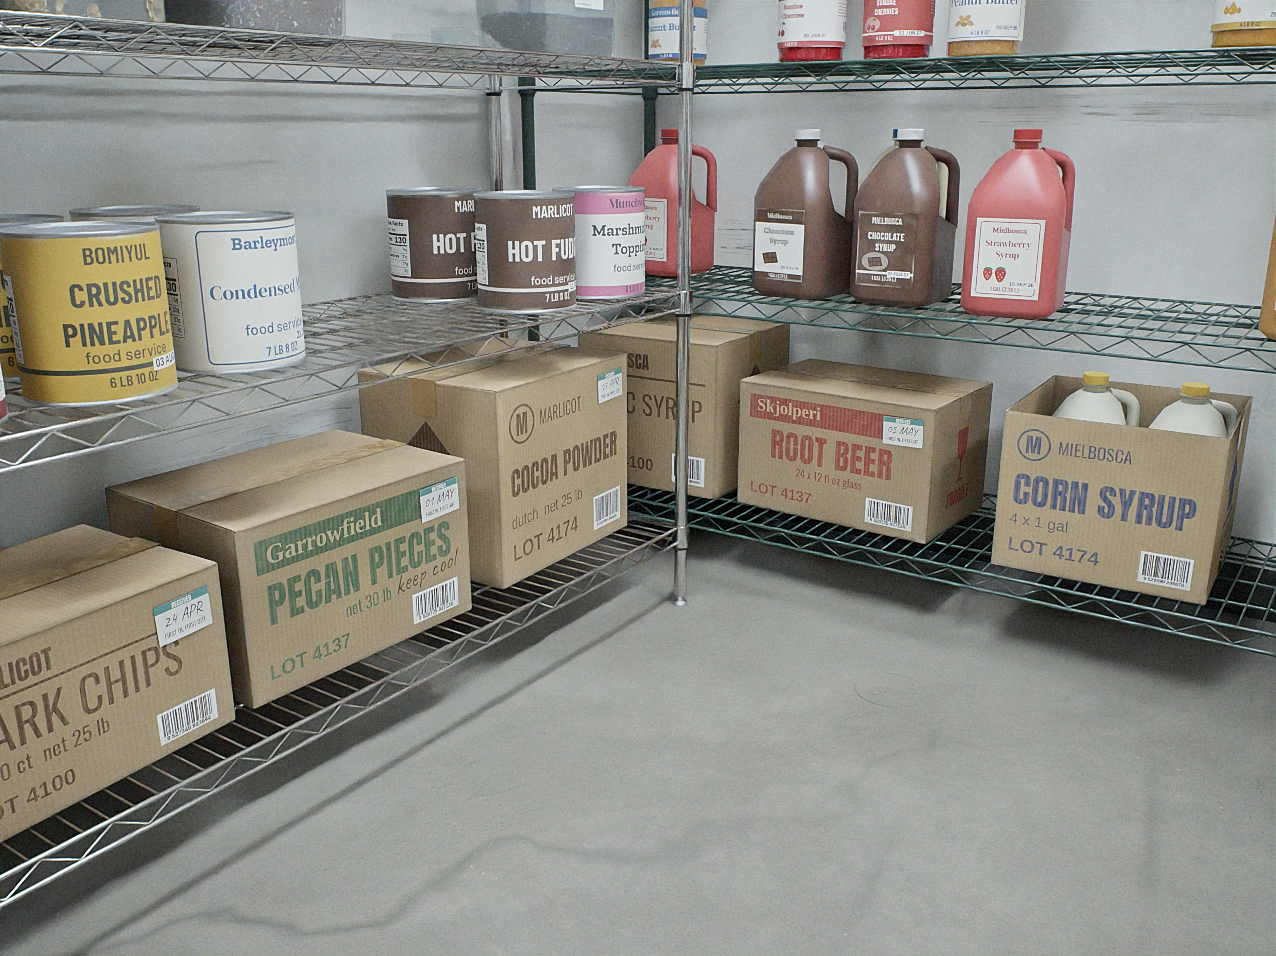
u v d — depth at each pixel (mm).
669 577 2320
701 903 1345
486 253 1765
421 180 2082
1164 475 1762
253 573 1430
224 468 1656
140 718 1320
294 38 1337
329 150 1900
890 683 1876
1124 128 2047
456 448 1827
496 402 1758
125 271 1175
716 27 2454
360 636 1594
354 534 1554
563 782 1595
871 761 1646
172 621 1336
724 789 1577
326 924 1311
